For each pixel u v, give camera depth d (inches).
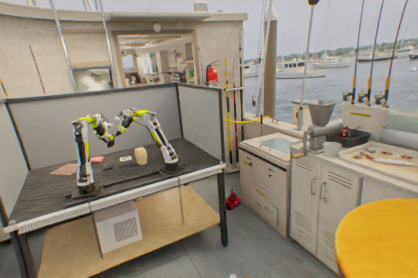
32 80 97.37
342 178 66.98
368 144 73.45
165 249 92.45
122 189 68.75
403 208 35.53
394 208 35.55
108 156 96.02
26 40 94.23
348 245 29.45
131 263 87.50
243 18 126.78
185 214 95.49
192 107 96.33
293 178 83.35
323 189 73.29
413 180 55.52
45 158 90.29
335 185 69.37
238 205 115.32
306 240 84.01
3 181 63.55
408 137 69.21
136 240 83.62
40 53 96.52
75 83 107.63
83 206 63.79
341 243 29.77
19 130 85.18
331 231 73.93
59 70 100.11
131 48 330.23
